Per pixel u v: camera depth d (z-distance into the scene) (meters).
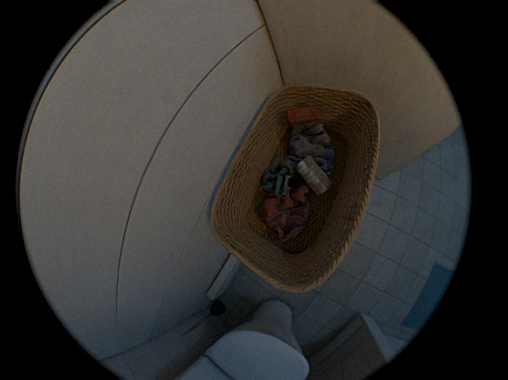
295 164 0.347
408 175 0.436
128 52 0.078
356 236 0.548
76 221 0.099
